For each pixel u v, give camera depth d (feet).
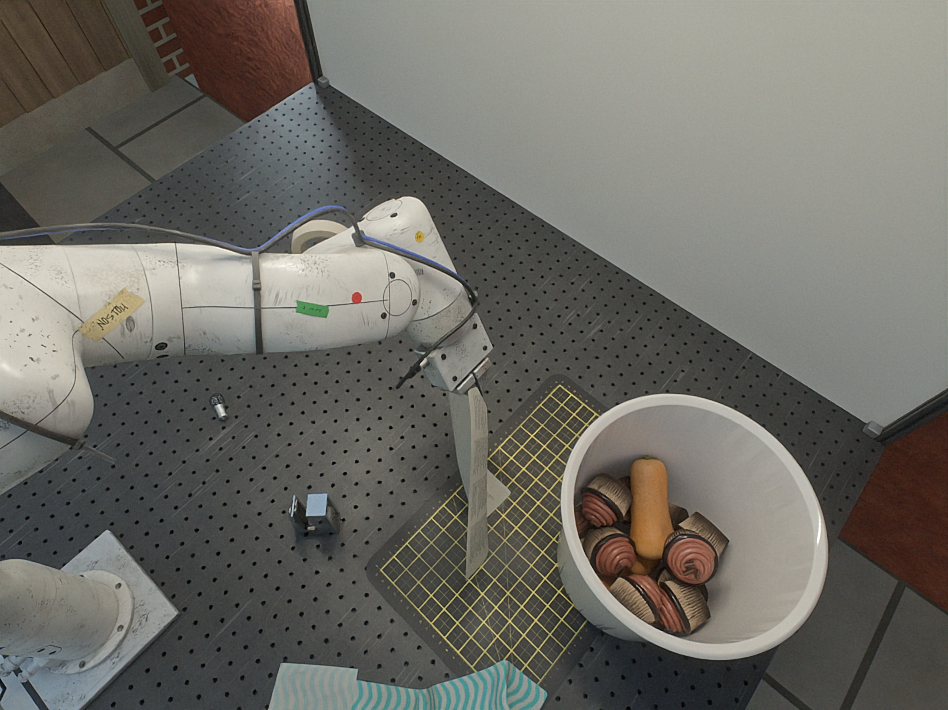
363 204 3.955
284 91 6.822
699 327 3.509
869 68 2.110
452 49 3.426
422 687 2.570
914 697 4.822
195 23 7.168
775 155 2.553
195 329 1.415
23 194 7.391
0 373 1.047
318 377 3.309
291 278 1.429
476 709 2.526
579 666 2.653
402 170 4.117
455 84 3.606
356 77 4.257
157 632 2.625
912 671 4.914
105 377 3.291
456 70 3.519
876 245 2.520
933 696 4.827
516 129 3.511
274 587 2.762
